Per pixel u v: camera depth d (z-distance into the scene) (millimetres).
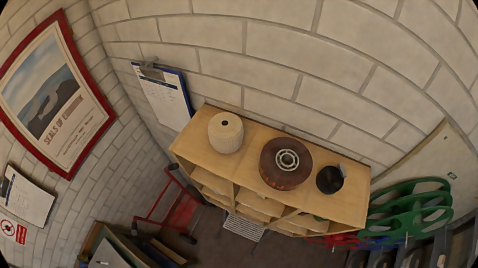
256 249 1310
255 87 344
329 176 331
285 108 352
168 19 285
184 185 1709
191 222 1538
